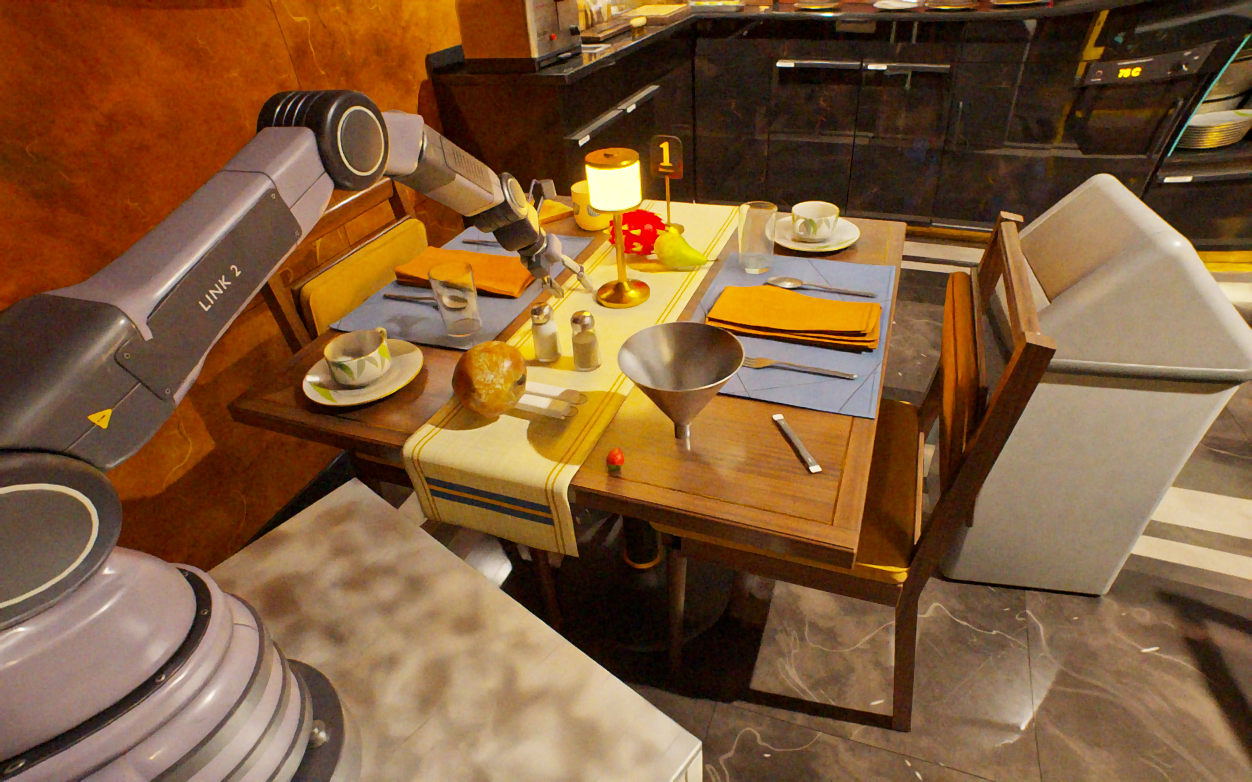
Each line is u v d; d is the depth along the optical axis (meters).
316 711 0.574
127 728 0.399
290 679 0.521
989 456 0.851
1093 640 1.389
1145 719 1.261
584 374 0.974
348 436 0.895
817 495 0.752
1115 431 1.208
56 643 0.369
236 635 0.472
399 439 0.879
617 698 0.620
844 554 0.694
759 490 0.764
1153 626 1.410
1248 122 2.480
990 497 1.362
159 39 1.270
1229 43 2.324
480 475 0.824
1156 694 1.298
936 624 1.450
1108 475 1.268
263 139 0.505
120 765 0.403
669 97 2.702
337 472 1.879
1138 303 1.060
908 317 2.491
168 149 1.299
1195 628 1.407
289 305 1.192
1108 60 2.403
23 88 1.135
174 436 1.407
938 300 2.580
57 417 0.364
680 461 0.811
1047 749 1.220
